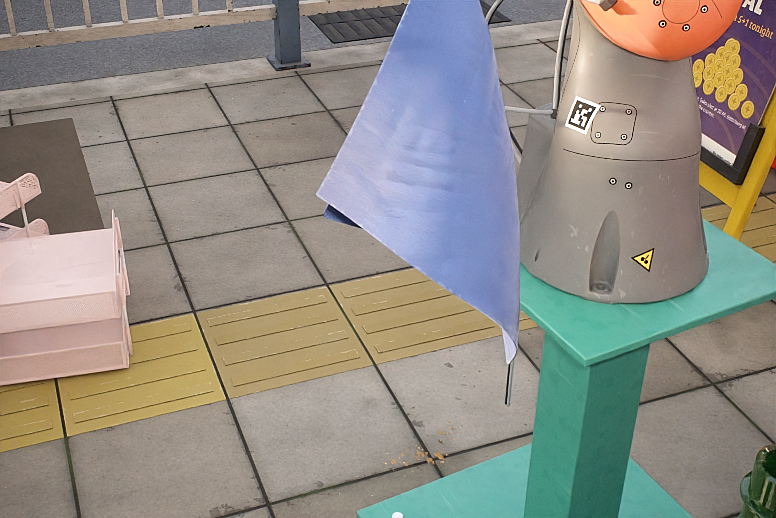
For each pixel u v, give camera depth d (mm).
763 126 1994
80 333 2075
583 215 1161
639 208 1139
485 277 540
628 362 1326
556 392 1381
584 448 1374
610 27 1028
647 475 1741
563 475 1420
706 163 2111
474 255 534
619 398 1356
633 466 1759
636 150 1110
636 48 1036
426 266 532
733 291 1201
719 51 2095
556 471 1435
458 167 521
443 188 523
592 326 1138
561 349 1342
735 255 1269
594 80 1140
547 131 1251
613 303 1174
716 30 1000
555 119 1254
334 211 604
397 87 513
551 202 1195
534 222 1227
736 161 2033
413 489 1708
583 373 1309
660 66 1136
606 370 1311
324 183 542
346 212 541
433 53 505
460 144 518
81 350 2027
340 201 541
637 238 1151
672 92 1131
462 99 512
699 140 1152
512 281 557
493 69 514
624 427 1396
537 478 1490
